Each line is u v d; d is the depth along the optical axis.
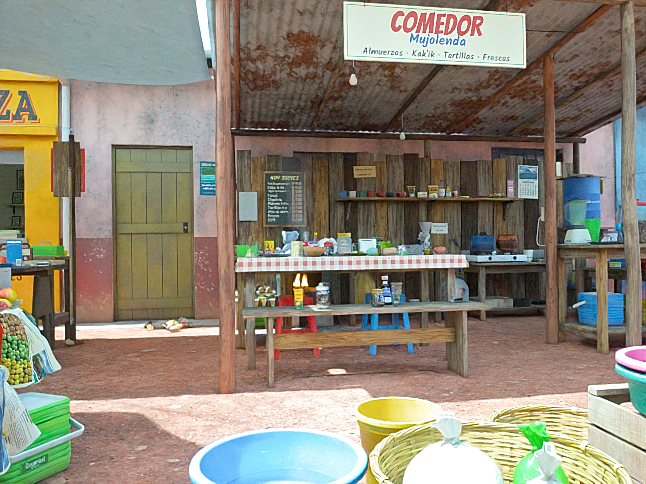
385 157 6.436
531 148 6.797
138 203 6.035
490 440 1.602
